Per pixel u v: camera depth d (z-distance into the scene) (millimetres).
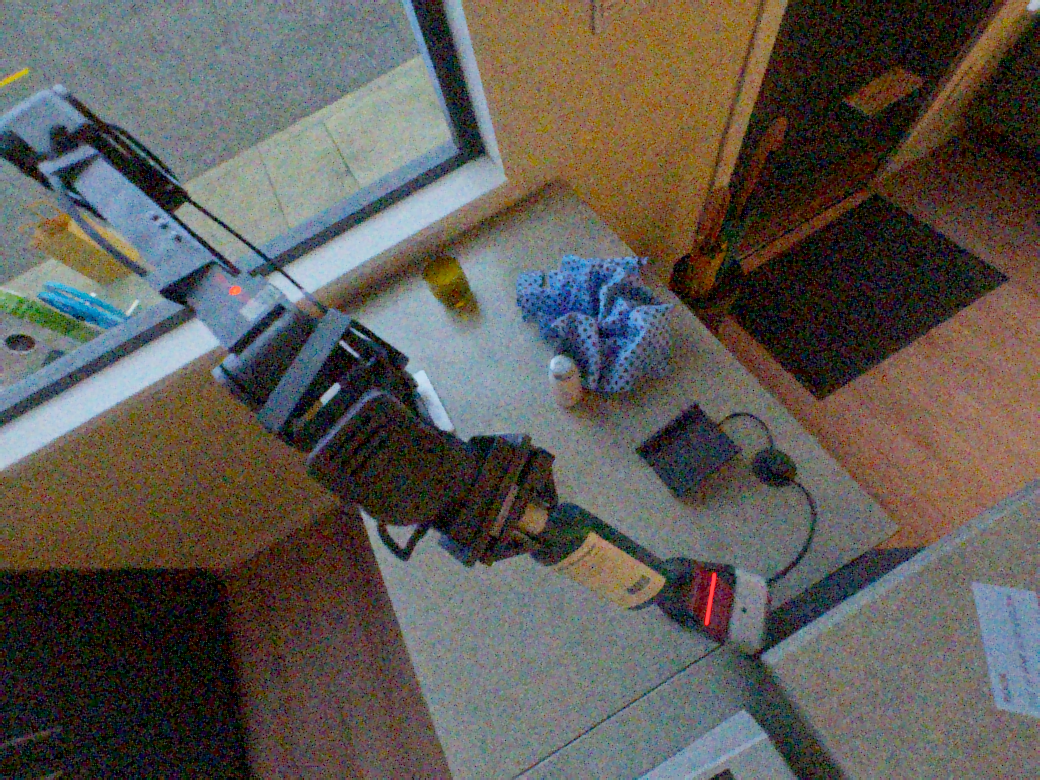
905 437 1391
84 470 929
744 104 1021
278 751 1382
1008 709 321
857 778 323
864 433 1420
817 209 1800
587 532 348
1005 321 1475
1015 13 1314
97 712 1058
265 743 1399
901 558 463
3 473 810
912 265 1616
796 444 613
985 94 1665
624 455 655
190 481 1138
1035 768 307
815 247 1728
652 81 856
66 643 1076
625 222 1179
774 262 1737
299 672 1467
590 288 720
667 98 909
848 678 347
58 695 1009
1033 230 1585
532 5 643
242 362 239
